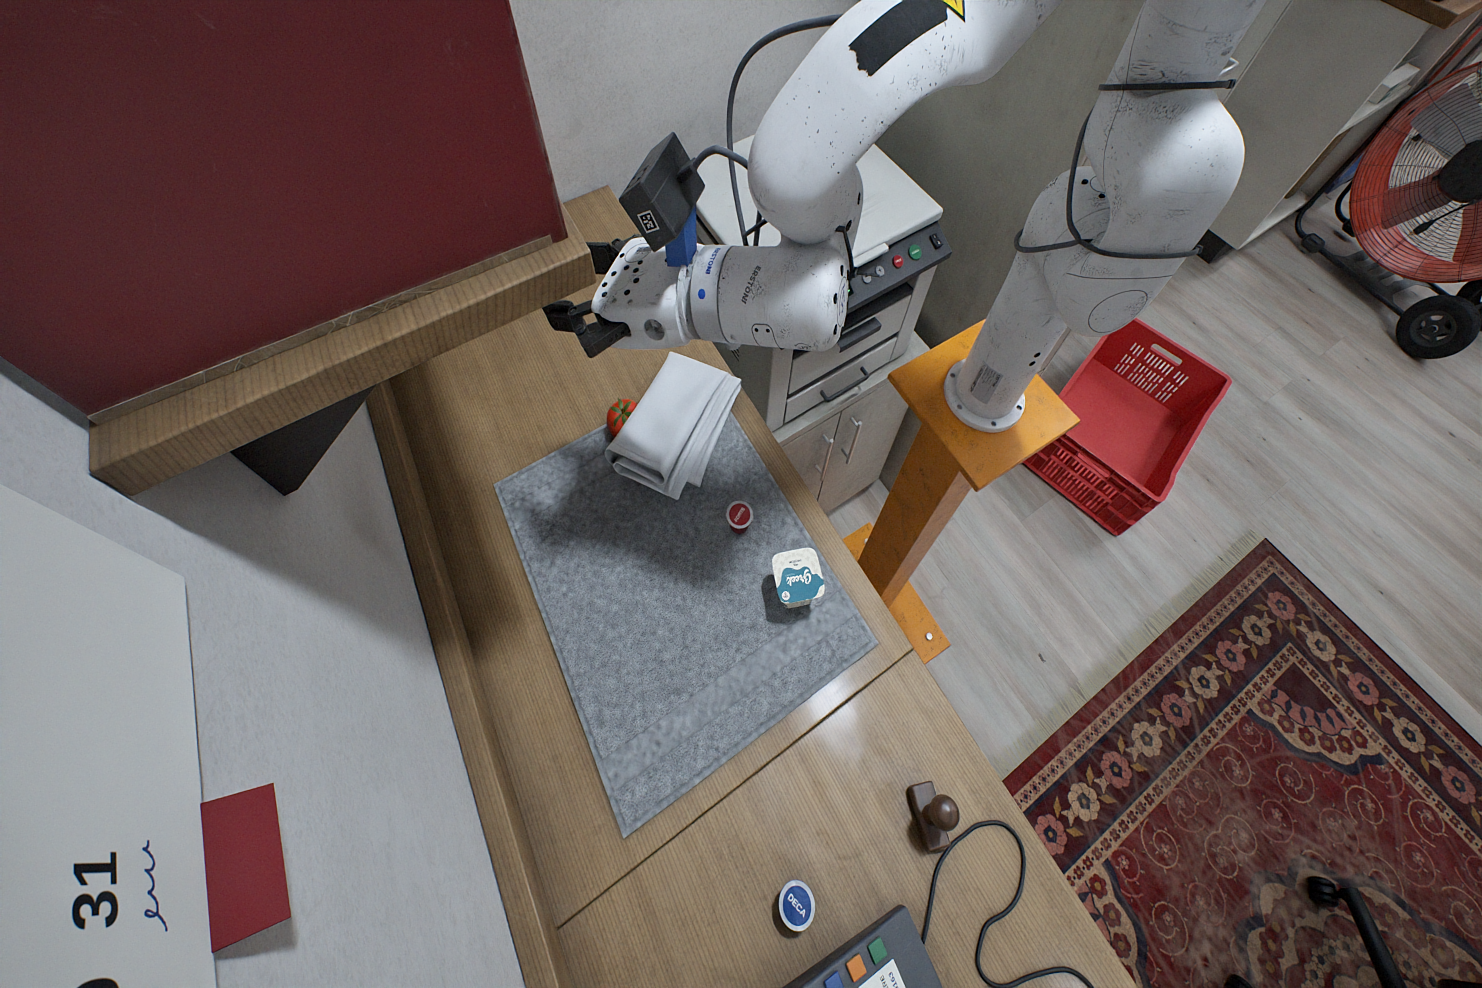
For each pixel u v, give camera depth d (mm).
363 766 422
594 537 787
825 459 1365
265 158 259
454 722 633
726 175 1108
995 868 614
